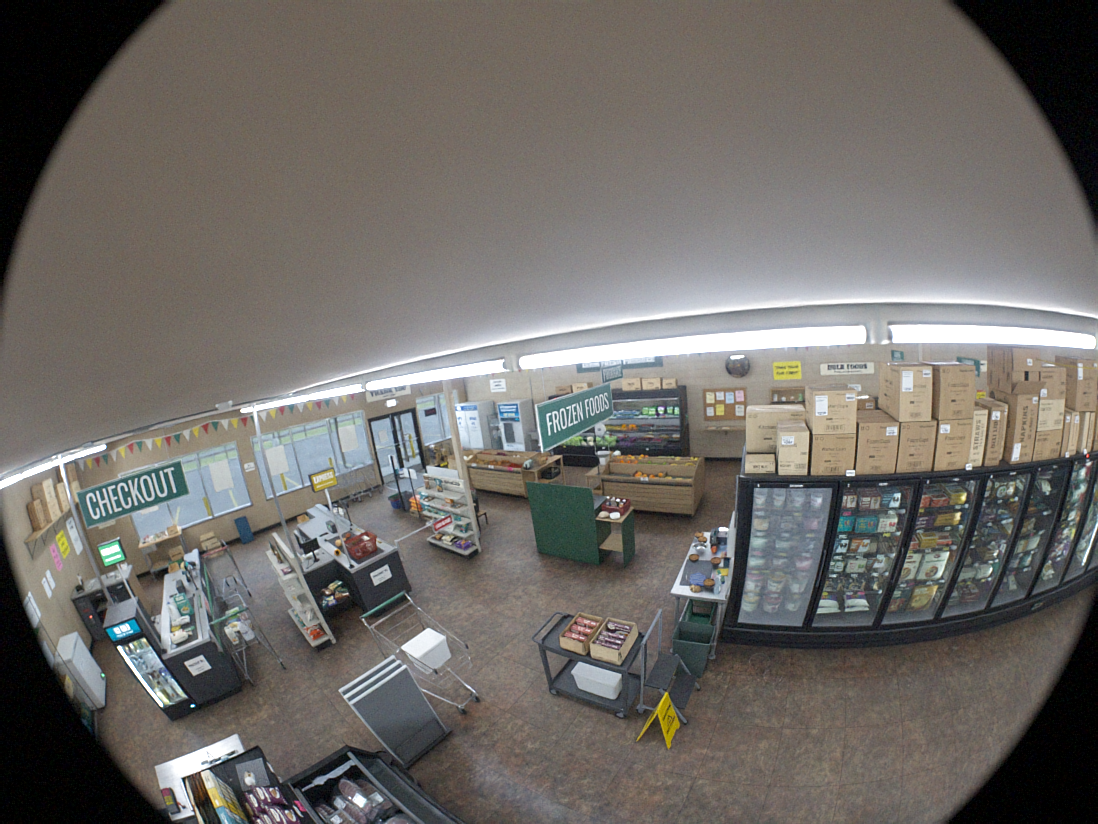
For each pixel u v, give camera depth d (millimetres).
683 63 56
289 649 2897
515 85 66
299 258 144
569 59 57
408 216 138
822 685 1874
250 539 5843
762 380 7615
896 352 4784
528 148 101
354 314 319
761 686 2178
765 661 2463
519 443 11074
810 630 2321
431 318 450
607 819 1219
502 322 629
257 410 6611
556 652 2401
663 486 6018
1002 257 109
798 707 1768
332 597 3487
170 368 256
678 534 5427
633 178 131
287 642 3017
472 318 518
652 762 1707
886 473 1883
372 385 1856
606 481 6569
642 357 9161
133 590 2034
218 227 81
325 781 949
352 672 2769
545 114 81
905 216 123
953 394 1461
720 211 169
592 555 4951
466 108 73
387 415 10158
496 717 2363
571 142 100
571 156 110
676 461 6380
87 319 57
